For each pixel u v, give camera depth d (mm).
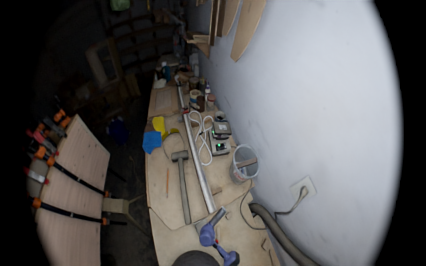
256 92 450
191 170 544
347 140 109
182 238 405
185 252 361
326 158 176
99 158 481
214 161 594
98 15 859
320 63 149
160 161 541
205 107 855
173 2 1933
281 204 380
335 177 144
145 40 2307
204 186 441
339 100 121
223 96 794
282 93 313
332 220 133
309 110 220
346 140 112
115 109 1609
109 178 1040
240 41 396
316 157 212
